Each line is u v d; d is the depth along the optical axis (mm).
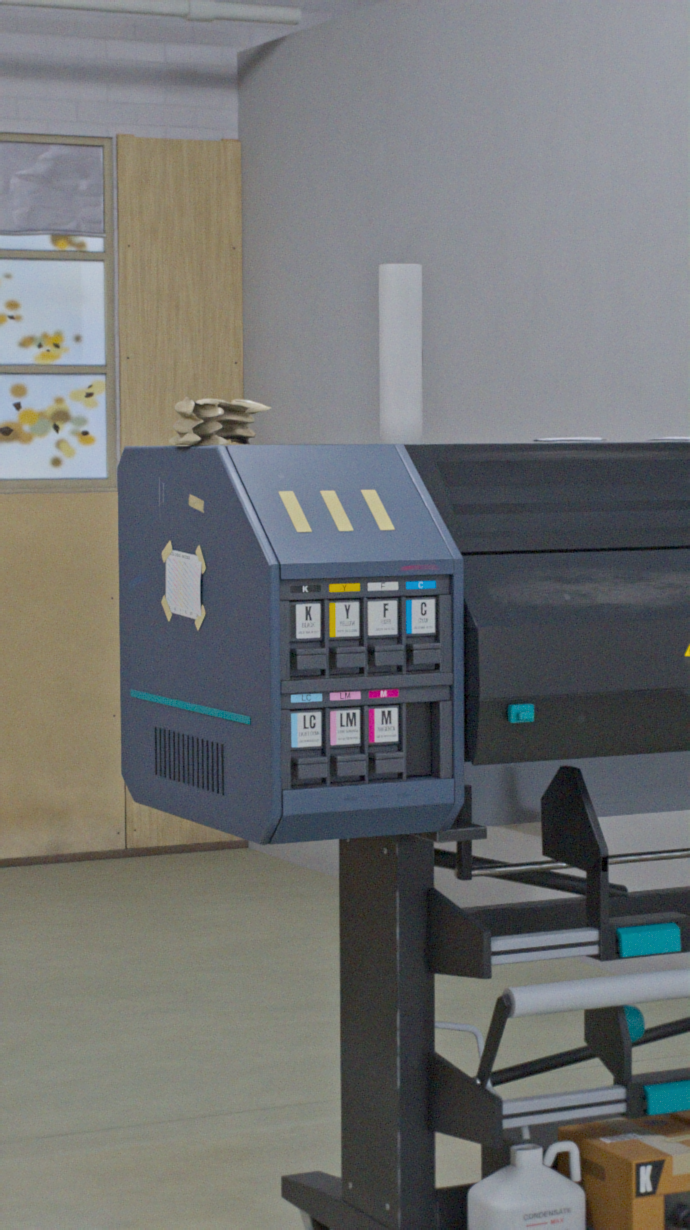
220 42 8963
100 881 8463
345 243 8272
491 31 7370
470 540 4073
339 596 3899
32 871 8670
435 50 7678
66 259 8802
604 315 6876
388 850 4220
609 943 4167
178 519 4149
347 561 3888
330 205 8362
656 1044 6130
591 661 4034
